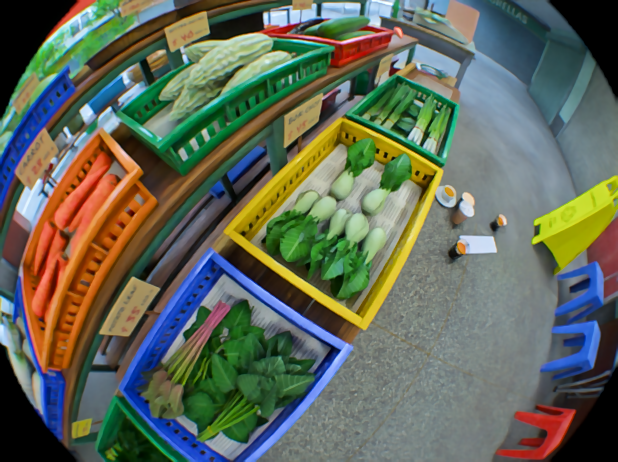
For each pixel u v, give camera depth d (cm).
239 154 34.5
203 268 35.8
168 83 34.0
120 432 16.3
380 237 42.1
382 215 48.4
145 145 31.5
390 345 80.5
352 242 40.3
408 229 44.7
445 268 94.8
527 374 62.3
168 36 24.5
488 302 86.2
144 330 65.9
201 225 86.8
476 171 124.3
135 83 109.8
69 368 12.5
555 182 134.9
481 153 134.2
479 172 124.2
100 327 20.1
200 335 32.9
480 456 40.7
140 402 23.6
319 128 112.6
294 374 27.1
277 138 40.8
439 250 98.8
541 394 49.9
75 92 15.1
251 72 29.8
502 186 120.6
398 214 48.6
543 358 63.9
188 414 27.4
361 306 40.0
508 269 93.5
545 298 82.8
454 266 95.2
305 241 39.3
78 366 14.2
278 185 44.0
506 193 118.0
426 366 75.2
